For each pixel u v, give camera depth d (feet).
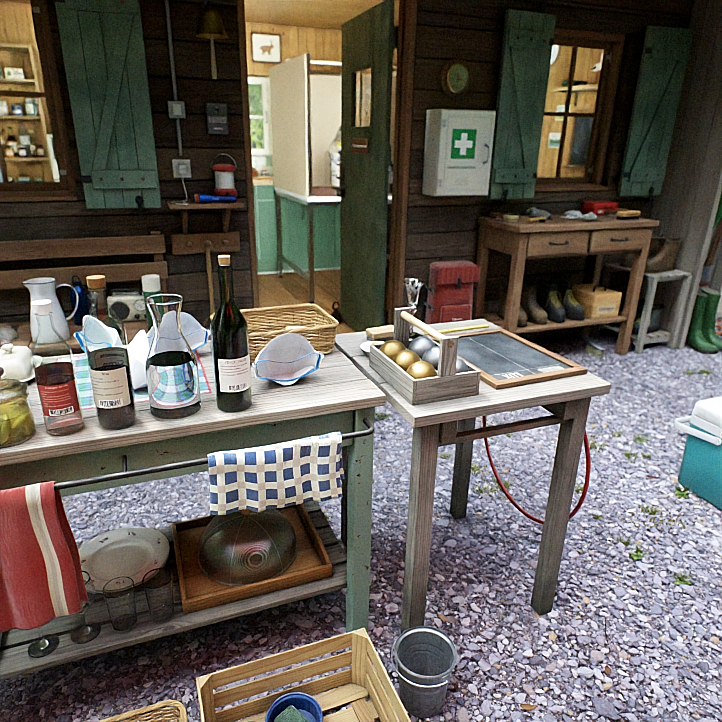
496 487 7.422
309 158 14.224
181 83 8.659
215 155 9.184
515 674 4.904
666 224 12.532
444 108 10.287
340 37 18.843
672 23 11.370
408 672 4.273
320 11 16.076
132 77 8.134
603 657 5.032
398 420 9.242
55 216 8.740
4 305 8.845
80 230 8.863
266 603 4.649
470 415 4.154
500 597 5.711
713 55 11.107
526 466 8.001
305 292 16.751
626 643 5.180
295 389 4.220
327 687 4.631
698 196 11.751
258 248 18.394
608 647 5.188
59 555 3.454
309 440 3.851
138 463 3.724
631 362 11.858
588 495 7.403
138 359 3.967
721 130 11.137
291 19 17.232
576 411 4.650
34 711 4.510
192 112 8.853
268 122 18.984
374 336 5.355
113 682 4.745
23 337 8.244
